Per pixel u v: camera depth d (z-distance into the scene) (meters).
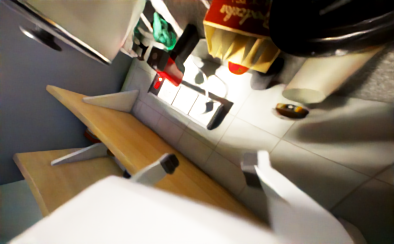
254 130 0.334
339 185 0.270
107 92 0.568
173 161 0.117
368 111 0.263
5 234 0.906
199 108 0.322
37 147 0.506
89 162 0.522
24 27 0.160
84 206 0.076
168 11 0.308
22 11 0.146
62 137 0.538
